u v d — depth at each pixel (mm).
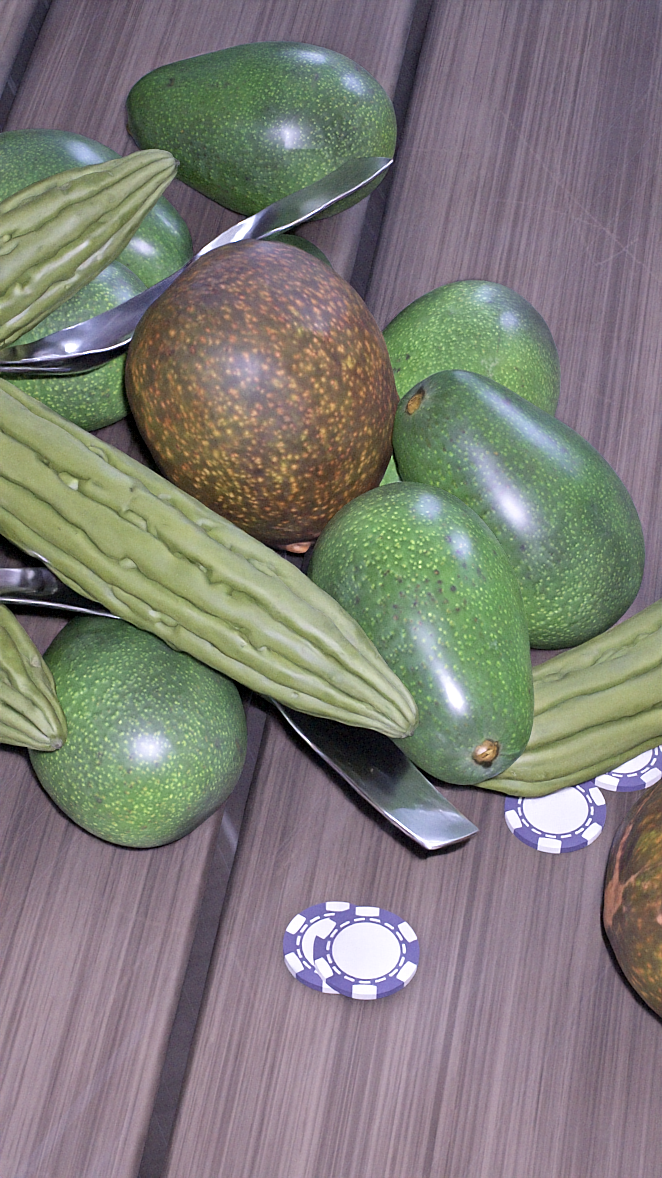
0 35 1001
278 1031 715
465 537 725
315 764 774
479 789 769
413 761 724
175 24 1005
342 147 894
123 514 716
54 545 725
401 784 705
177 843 755
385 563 718
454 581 716
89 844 754
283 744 779
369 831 759
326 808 764
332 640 700
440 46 999
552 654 803
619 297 908
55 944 732
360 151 898
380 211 944
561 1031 716
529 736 718
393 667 713
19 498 727
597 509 766
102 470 722
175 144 904
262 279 749
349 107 894
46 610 812
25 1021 715
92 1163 687
